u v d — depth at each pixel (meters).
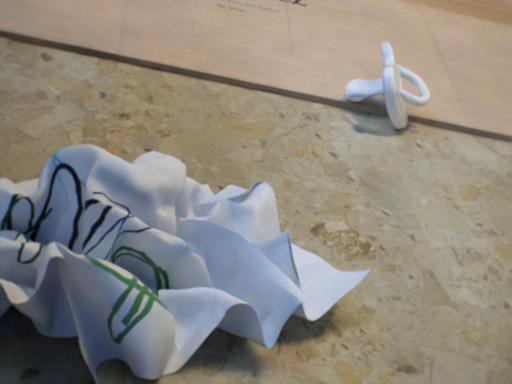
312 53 0.732
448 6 0.876
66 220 0.463
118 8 0.718
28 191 0.488
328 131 0.652
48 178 0.461
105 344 0.428
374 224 0.575
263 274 0.459
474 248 0.579
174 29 0.712
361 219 0.576
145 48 0.677
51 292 0.422
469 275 0.555
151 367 0.413
